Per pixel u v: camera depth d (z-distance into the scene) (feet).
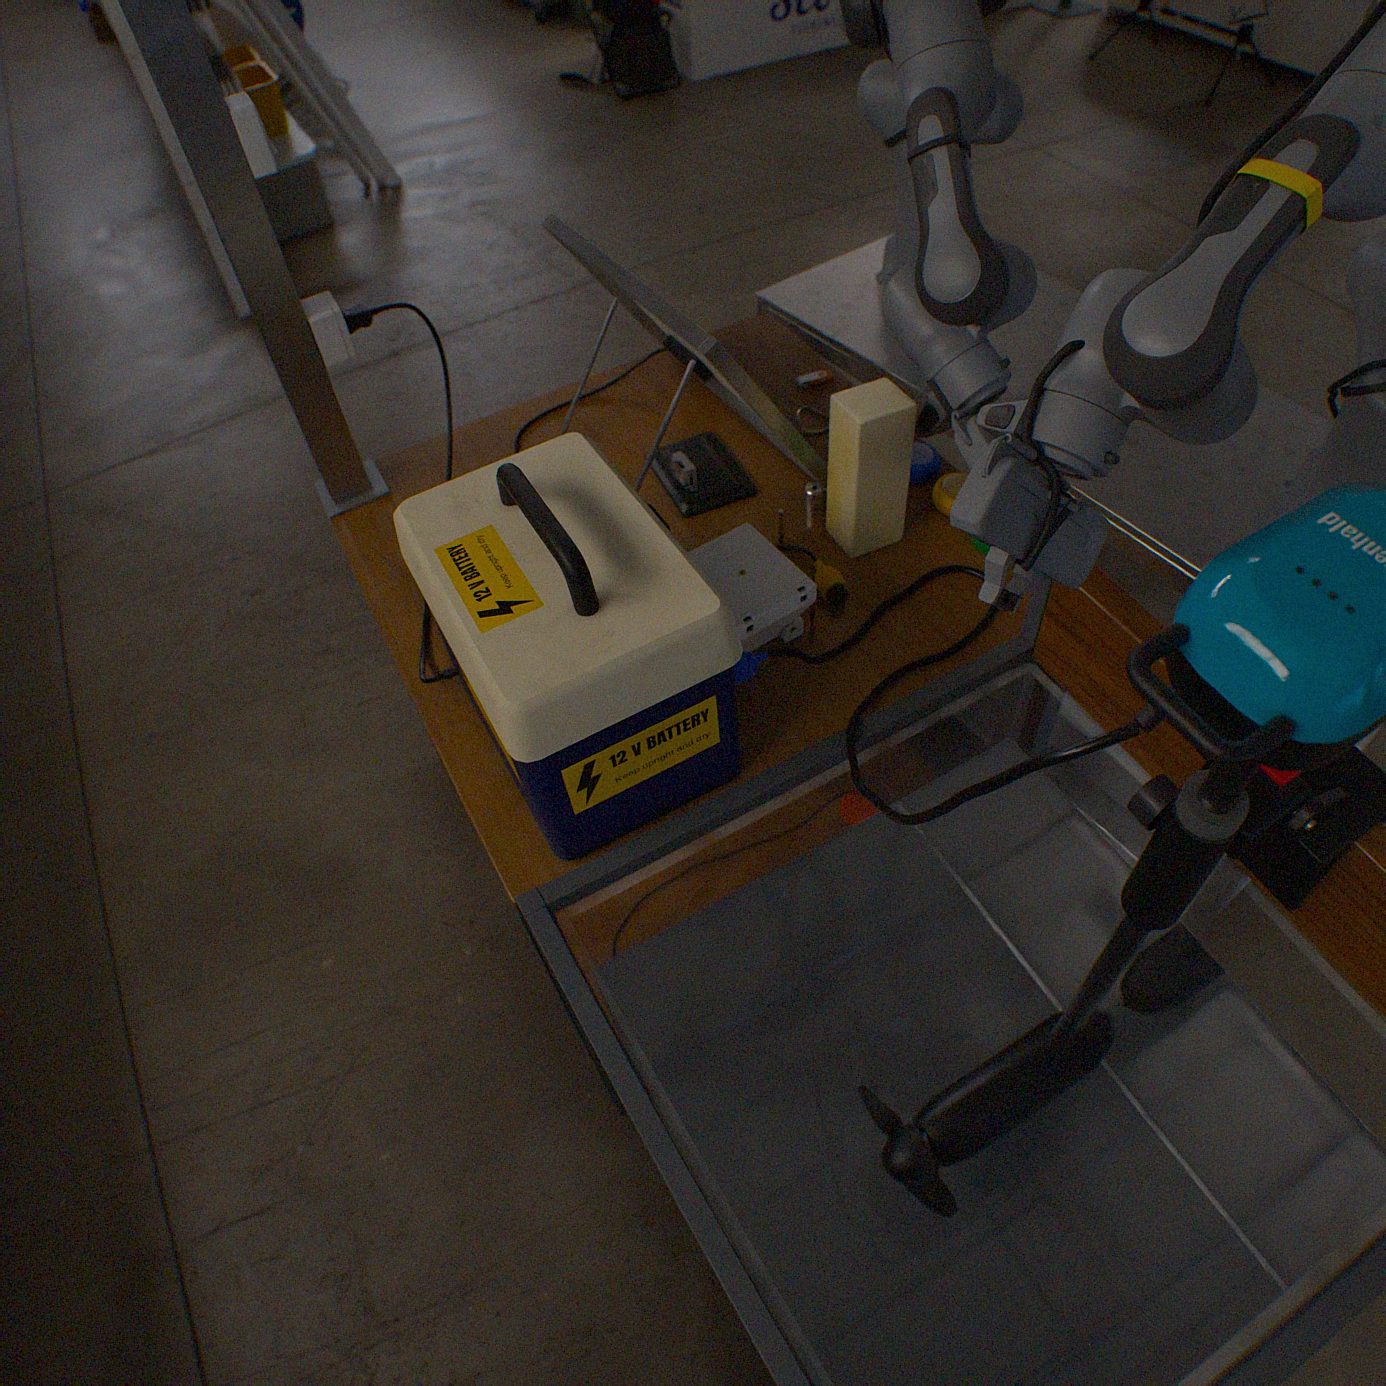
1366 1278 2.268
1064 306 5.299
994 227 11.141
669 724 3.028
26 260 12.985
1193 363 2.250
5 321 11.832
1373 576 1.703
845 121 13.432
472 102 15.083
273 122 12.214
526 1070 5.469
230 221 3.466
